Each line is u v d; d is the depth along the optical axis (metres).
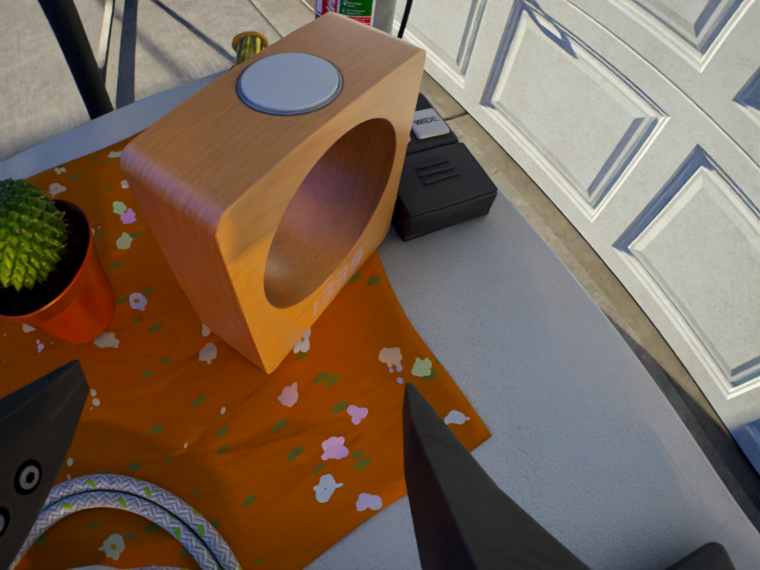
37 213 0.150
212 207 0.108
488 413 0.219
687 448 0.219
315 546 0.178
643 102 0.895
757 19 0.595
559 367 0.236
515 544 0.057
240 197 0.110
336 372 0.220
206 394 0.206
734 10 0.626
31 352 0.200
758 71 0.632
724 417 0.986
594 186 1.129
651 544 0.190
